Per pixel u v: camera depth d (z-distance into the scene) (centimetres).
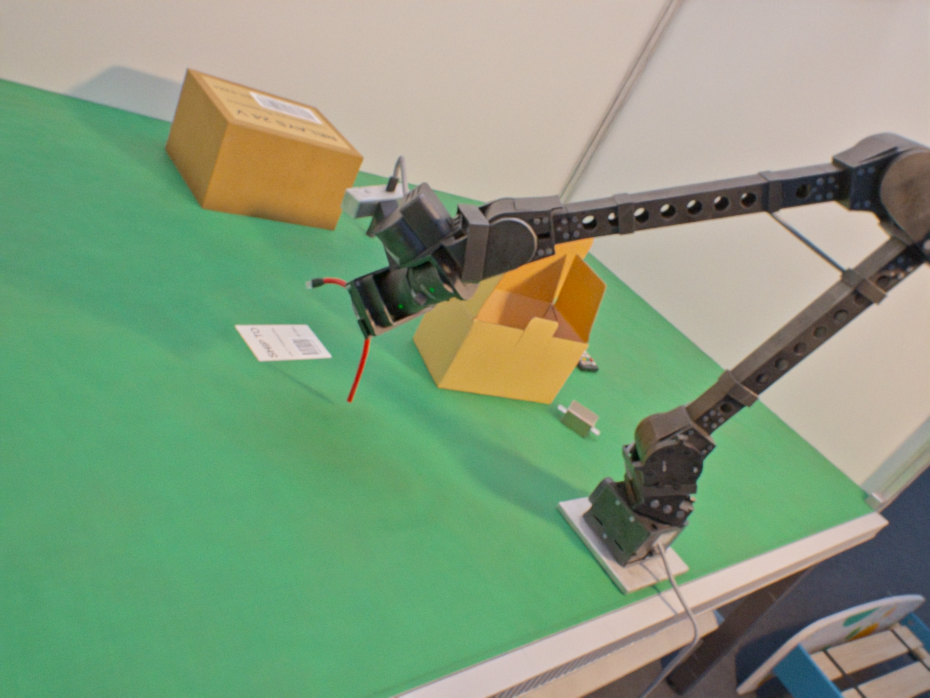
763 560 109.8
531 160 202.7
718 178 182.4
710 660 173.8
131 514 63.0
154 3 127.1
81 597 54.9
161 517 64.2
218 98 117.1
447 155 184.9
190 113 121.2
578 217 71.5
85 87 129.7
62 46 123.8
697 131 187.3
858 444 156.1
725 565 102.8
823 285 162.5
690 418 84.2
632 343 163.2
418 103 170.0
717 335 181.2
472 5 161.2
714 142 183.6
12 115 113.2
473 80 174.3
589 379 134.7
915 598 219.5
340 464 81.4
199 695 53.0
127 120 132.5
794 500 133.3
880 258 74.9
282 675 57.3
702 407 83.9
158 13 128.4
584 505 96.3
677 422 84.2
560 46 182.2
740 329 176.7
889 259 73.7
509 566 80.7
